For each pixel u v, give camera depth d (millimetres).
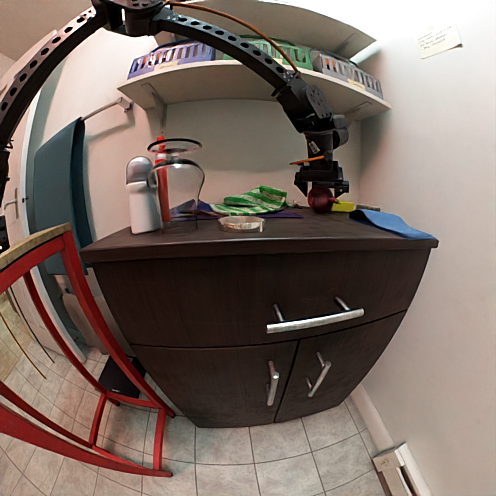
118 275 172
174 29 74
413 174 325
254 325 228
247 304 211
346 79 268
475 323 137
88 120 316
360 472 188
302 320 184
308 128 286
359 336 286
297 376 309
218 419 389
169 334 217
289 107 251
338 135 278
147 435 367
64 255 191
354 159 541
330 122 268
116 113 349
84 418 271
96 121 334
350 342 288
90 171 414
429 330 289
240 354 251
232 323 221
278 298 214
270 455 366
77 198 411
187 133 444
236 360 256
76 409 285
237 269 191
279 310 204
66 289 562
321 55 231
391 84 242
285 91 221
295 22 168
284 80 195
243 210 319
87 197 450
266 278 200
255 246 170
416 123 242
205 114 426
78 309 518
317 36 228
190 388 286
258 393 322
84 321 539
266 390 292
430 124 195
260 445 412
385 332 306
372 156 476
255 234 182
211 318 213
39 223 331
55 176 296
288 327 179
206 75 266
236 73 271
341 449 337
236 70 258
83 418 267
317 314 237
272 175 539
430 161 251
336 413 511
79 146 331
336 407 540
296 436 440
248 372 277
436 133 191
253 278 198
